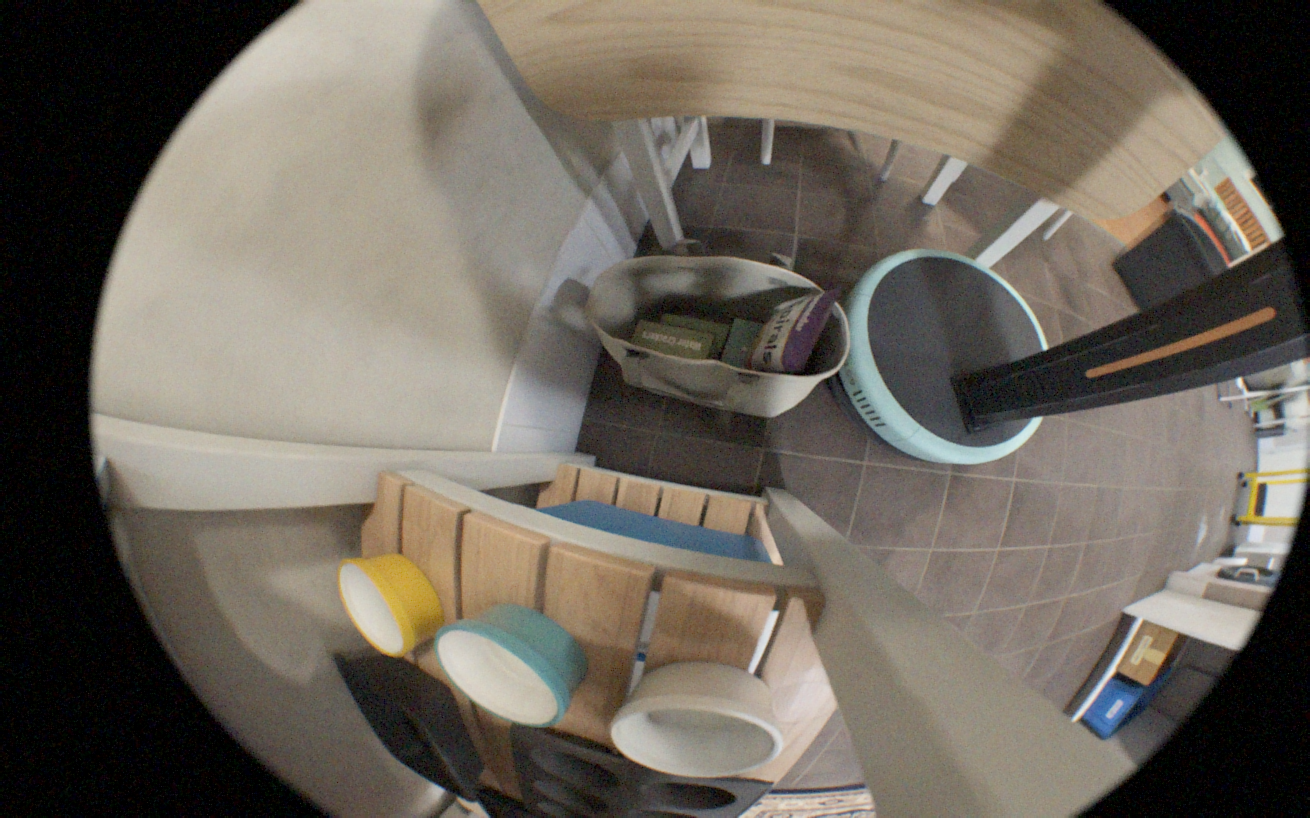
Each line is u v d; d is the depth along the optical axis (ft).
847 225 2.283
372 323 0.664
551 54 0.552
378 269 0.625
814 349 1.810
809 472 1.987
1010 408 1.009
